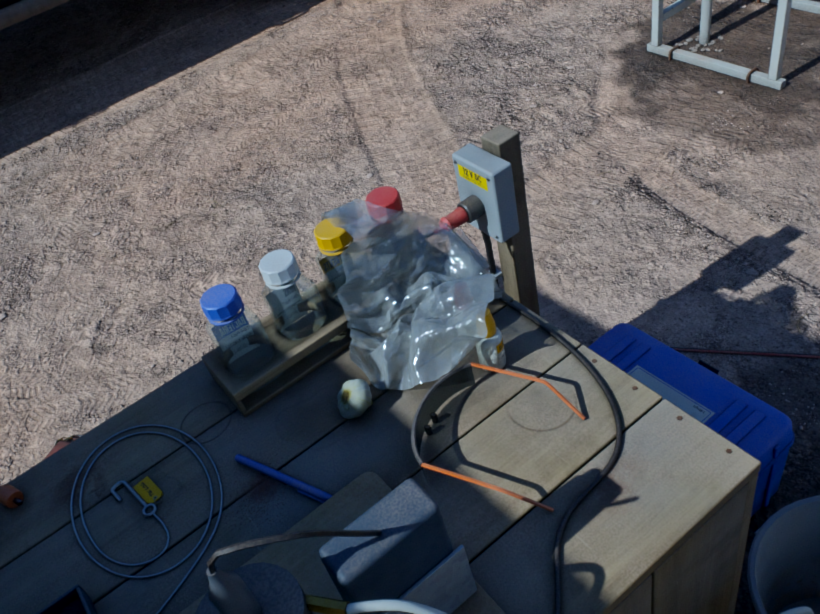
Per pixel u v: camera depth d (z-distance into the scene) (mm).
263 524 855
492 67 2740
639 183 2103
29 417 1930
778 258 1800
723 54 2481
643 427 844
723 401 1318
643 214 2008
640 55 2585
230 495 890
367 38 3122
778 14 2152
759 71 2370
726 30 2581
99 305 2204
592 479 811
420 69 2840
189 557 845
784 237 1845
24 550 898
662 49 2539
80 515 920
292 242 2236
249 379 956
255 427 957
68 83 3395
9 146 3059
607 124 2335
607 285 1850
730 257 1834
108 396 1926
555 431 863
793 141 2096
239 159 2640
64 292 2283
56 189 2737
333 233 961
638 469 809
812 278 1736
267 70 3096
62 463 982
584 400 885
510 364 946
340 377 988
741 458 795
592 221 2030
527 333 978
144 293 2202
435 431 896
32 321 2213
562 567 750
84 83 3361
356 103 2756
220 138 2773
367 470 877
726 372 1601
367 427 921
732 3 2704
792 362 1587
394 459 880
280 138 2688
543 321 987
